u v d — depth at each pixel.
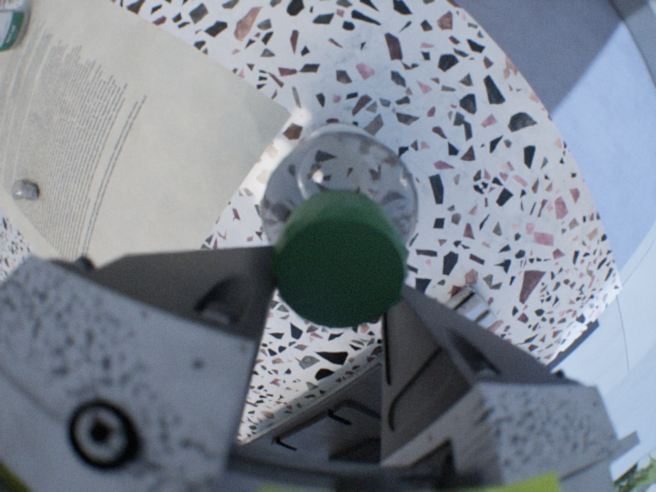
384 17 0.159
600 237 0.218
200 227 0.228
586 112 0.862
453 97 0.181
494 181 0.205
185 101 0.186
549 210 0.211
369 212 0.067
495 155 0.196
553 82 0.835
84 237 0.236
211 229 0.228
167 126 0.194
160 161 0.205
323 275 0.069
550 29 0.731
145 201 0.219
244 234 0.230
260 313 0.050
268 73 0.179
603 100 0.819
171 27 0.160
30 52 0.144
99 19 0.146
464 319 0.078
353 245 0.066
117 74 0.172
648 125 0.804
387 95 0.183
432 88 0.179
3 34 0.092
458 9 0.151
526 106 0.177
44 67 0.157
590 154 0.940
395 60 0.173
